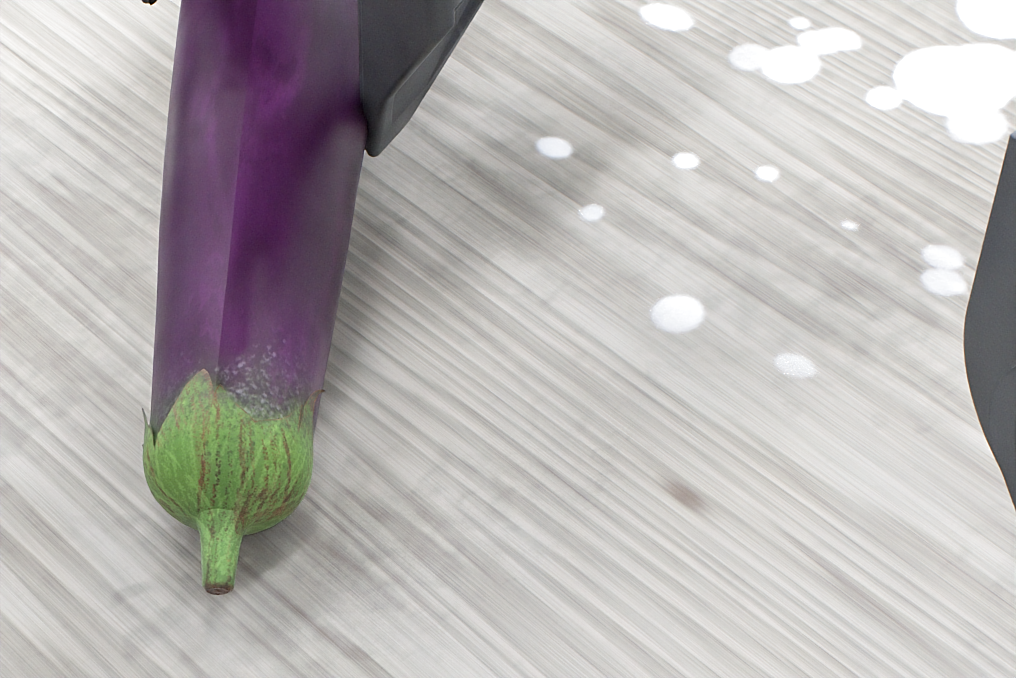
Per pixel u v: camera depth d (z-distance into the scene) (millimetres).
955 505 513
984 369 387
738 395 539
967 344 388
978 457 519
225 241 534
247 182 540
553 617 512
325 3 568
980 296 378
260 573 531
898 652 494
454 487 536
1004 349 380
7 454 562
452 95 609
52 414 567
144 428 560
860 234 561
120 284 588
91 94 630
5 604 536
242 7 566
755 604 506
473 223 582
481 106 605
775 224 567
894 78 589
